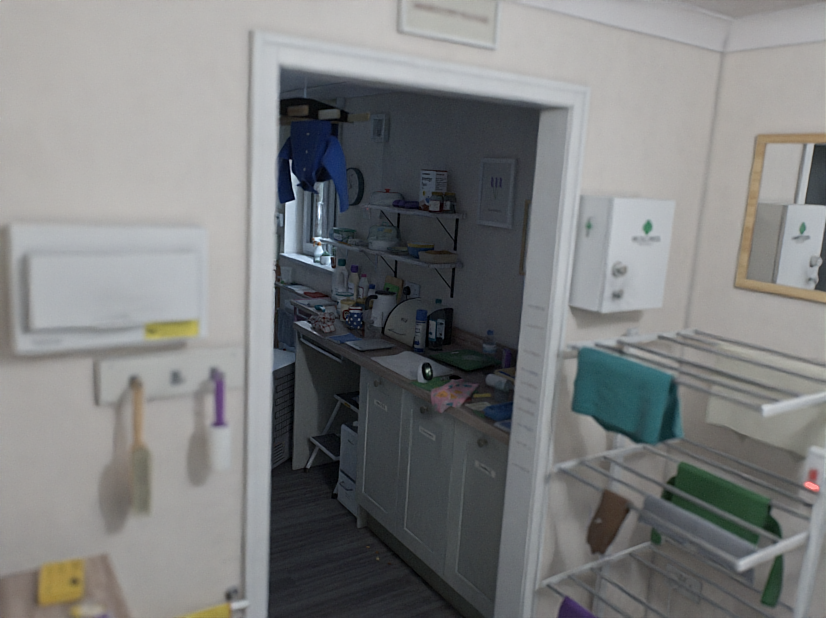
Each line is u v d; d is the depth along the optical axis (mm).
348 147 4587
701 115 2331
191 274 1399
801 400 1641
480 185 3415
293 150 2924
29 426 1381
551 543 2333
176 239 1397
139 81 1370
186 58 1409
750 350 2126
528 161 3149
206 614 1605
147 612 1593
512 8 1825
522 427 2250
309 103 2478
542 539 2279
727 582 2421
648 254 2104
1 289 1309
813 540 1778
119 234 1336
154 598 1596
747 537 2029
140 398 1426
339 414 4238
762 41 2203
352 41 1598
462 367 3177
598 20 1987
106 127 1353
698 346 2157
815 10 2010
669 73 2205
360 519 3505
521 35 1858
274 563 3156
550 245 2098
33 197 1308
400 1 1635
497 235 3359
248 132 1507
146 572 1573
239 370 1583
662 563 2648
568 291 2122
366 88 4310
